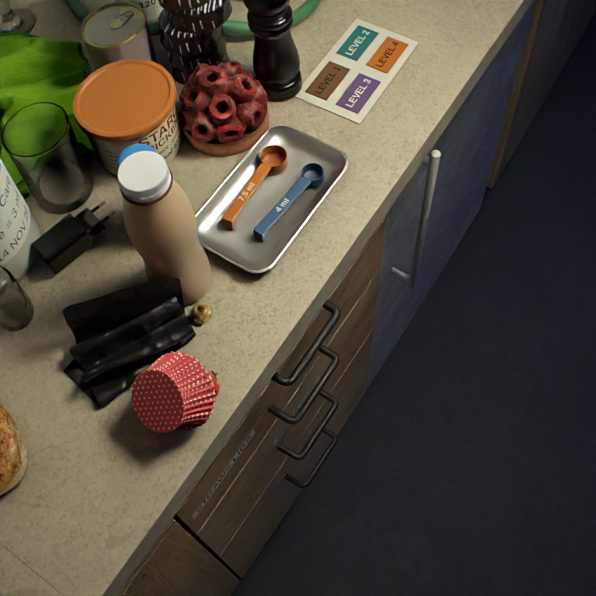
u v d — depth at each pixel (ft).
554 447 5.024
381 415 5.198
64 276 2.404
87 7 3.043
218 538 3.303
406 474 4.989
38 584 1.933
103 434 2.144
